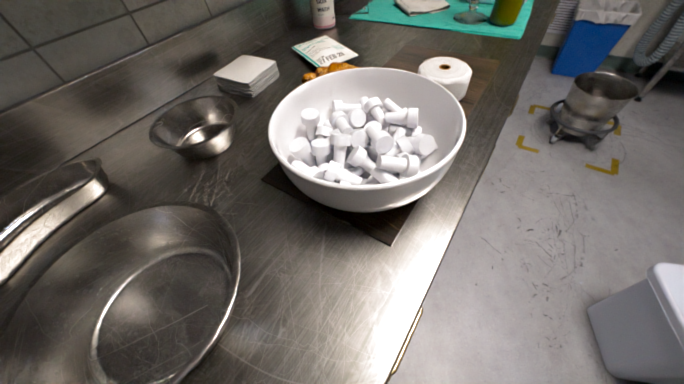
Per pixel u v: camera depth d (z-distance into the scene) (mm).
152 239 309
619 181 1456
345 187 245
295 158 359
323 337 259
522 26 654
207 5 563
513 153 1646
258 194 380
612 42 1847
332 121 360
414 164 278
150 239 308
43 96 406
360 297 280
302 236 332
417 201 348
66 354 243
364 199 258
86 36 430
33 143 416
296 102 366
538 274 1177
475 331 1057
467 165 385
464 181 367
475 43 622
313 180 254
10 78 383
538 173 1533
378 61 602
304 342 257
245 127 483
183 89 572
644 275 1141
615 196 1398
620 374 905
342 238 326
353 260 307
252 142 455
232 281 232
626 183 1444
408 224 331
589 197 1406
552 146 1658
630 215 1323
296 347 255
